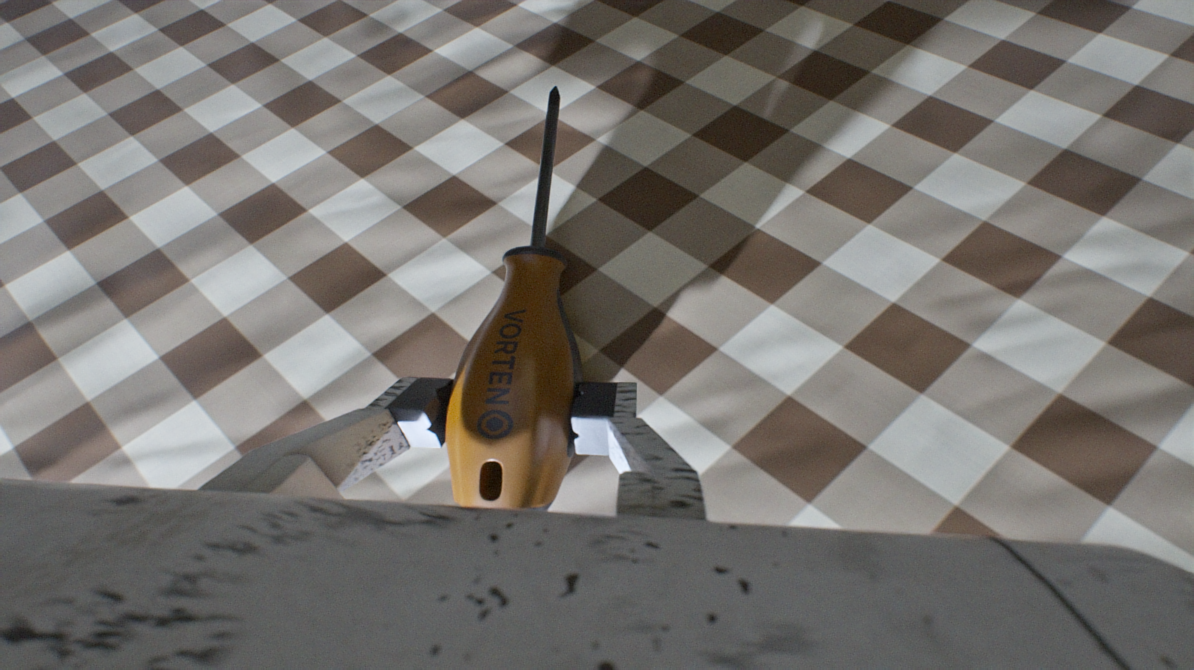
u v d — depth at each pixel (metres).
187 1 0.196
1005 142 0.135
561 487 0.104
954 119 0.140
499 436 0.080
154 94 0.172
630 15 0.171
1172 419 0.101
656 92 0.154
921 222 0.126
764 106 0.148
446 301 0.126
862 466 0.101
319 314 0.127
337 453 0.077
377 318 0.126
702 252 0.127
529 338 0.089
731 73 0.155
